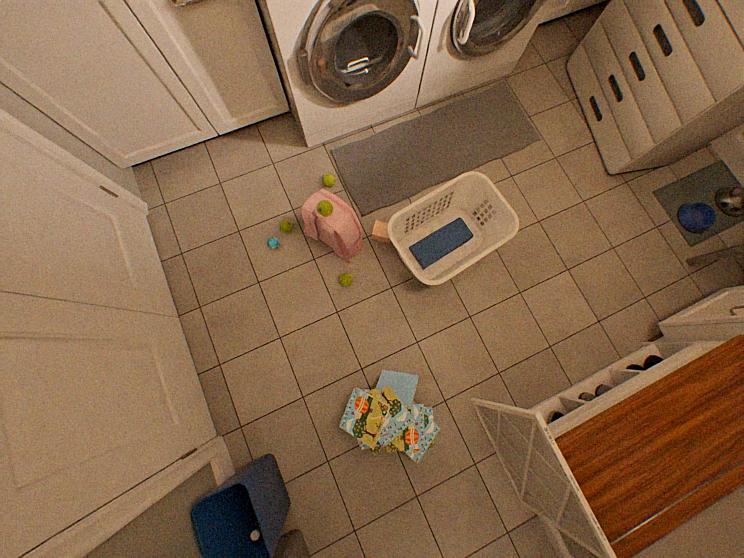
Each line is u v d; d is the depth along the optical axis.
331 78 1.333
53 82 1.139
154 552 0.883
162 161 1.734
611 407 1.113
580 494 1.000
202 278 1.597
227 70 1.374
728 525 0.963
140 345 1.202
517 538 1.396
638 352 1.535
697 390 1.125
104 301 1.107
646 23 1.471
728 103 1.282
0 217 0.871
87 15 1.013
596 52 1.756
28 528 0.641
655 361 1.475
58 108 1.216
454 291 1.640
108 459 0.871
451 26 1.438
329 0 1.073
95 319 1.035
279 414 1.468
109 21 1.050
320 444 1.447
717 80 1.250
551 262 1.701
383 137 1.819
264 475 1.233
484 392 1.532
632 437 1.079
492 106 1.907
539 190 1.798
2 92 1.061
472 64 1.723
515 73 1.979
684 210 1.770
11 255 0.855
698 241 1.766
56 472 0.743
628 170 1.777
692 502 1.041
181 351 1.434
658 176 1.854
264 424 1.456
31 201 0.993
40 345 0.833
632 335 1.629
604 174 1.841
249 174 1.740
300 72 1.308
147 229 1.603
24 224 0.934
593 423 1.084
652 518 1.024
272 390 1.491
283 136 1.803
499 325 1.610
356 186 1.744
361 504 1.399
